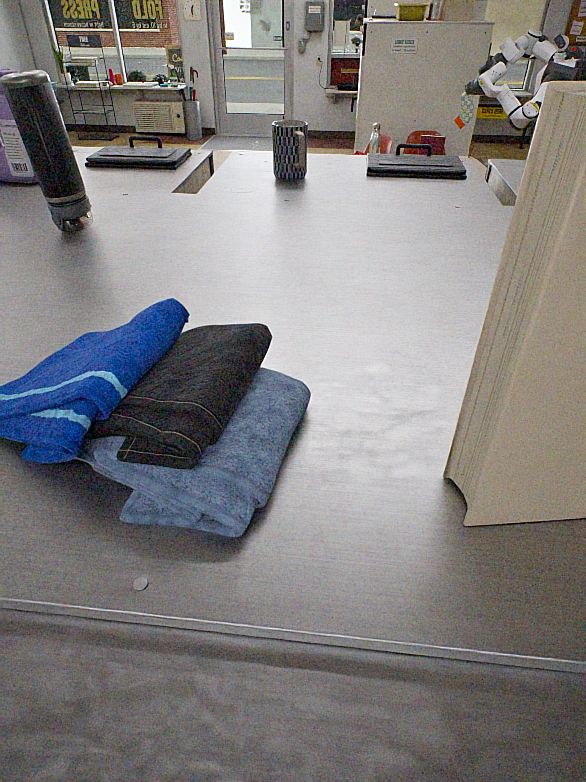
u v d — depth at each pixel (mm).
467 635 336
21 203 1033
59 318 665
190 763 291
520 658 326
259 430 442
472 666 334
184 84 7272
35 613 362
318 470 453
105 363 434
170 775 287
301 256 826
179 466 408
